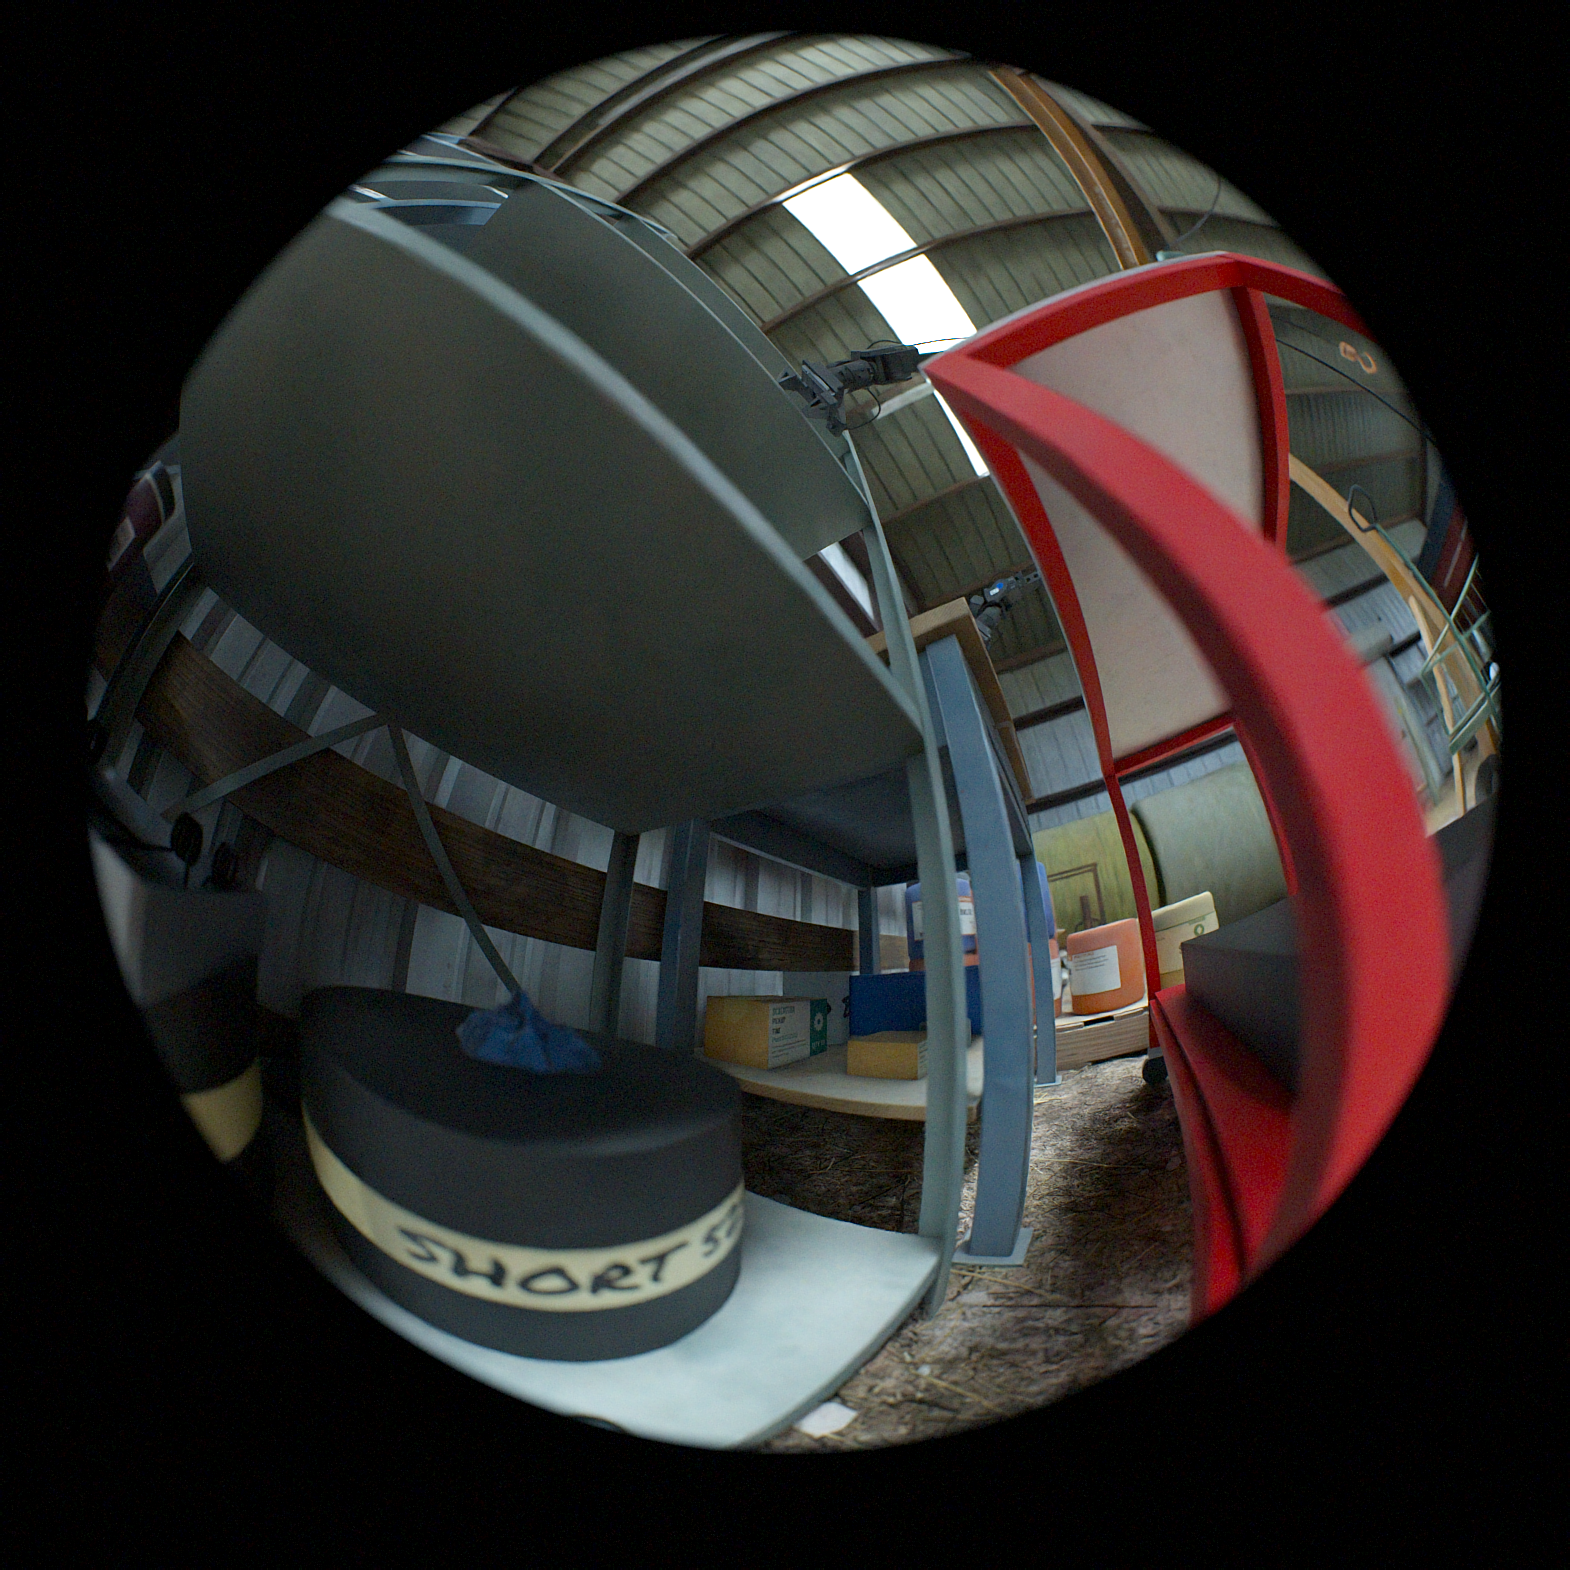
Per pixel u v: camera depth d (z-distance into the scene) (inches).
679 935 24.38
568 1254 2.24
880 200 62.32
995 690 26.38
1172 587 3.15
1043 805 203.00
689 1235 3.97
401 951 16.45
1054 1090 23.39
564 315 12.02
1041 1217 7.17
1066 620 16.95
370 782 13.53
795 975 30.30
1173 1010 13.72
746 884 48.65
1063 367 7.98
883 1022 29.80
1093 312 5.22
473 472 6.01
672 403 18.49
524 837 27.33
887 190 56.78
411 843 14.81
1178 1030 10.35
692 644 11.27
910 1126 23.02
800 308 115.88
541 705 13.72
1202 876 86.15
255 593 5.77
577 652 11.40
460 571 8.28
